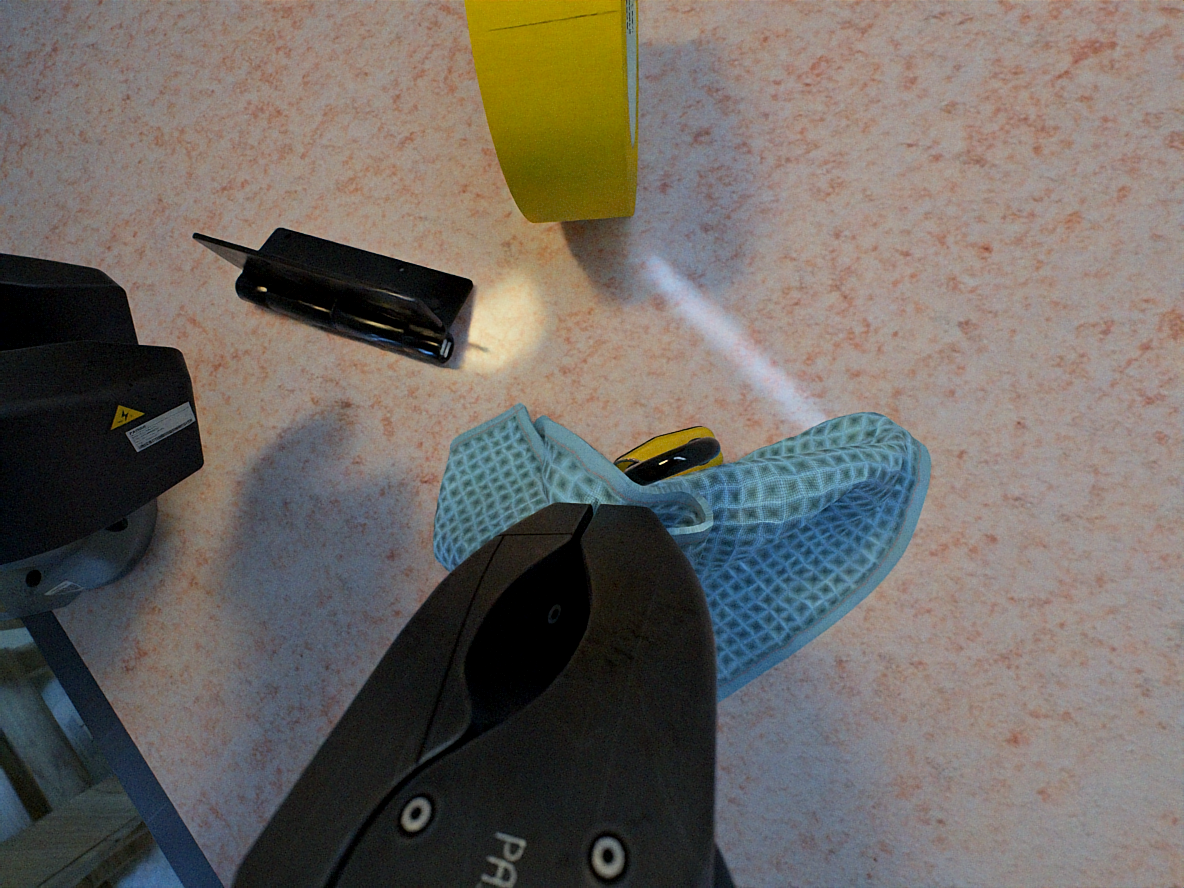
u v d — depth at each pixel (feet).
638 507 0.455
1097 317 0.701
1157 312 0.688
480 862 0.197
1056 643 0.695
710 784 0.213
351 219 0.943
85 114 1.083
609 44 0.469
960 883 0.706
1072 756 0.686
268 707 0.936
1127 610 0.681
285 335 0.961
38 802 4.526
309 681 0.921
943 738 0.717
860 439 0.709
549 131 0.538
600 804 0.210
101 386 0.499
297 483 0.943
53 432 0.478
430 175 0.914
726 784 0.772
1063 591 0.696
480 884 0.191
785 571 0.751
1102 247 0.703
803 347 0.776
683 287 0.816
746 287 0.796
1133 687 0.676
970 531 0.721
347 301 0.867
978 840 0.704
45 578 0.950
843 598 0.742
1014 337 0.720
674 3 0.838
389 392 0.913
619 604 0.313
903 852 0.722
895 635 0.735
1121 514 0.686
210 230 1.006
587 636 0.291
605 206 0.652
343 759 0.243
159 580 0.996
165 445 0.605
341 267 0.910
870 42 0.775
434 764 0.235
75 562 0.953
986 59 0.742
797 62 0.795
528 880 0.190
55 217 1.088
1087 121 0.713
